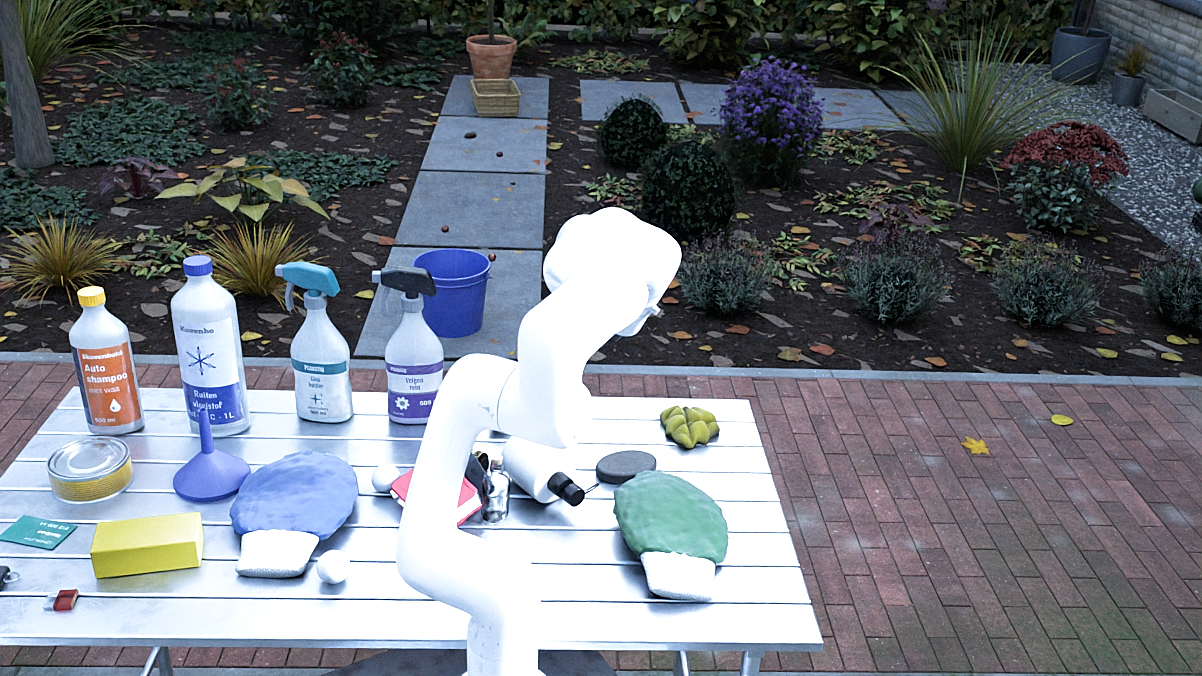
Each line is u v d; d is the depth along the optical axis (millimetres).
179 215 4416
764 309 3877
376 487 1558
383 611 1355
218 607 1347
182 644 1304
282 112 5797
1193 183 5412
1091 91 7056
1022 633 2423
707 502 1544
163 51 6895
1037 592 2550
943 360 3573
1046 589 2562
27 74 4703
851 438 3121
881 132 5982
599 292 1153
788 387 3370
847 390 3371
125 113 5598
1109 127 6287
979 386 3434
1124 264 4417
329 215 4500
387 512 1536
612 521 1542
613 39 7828
